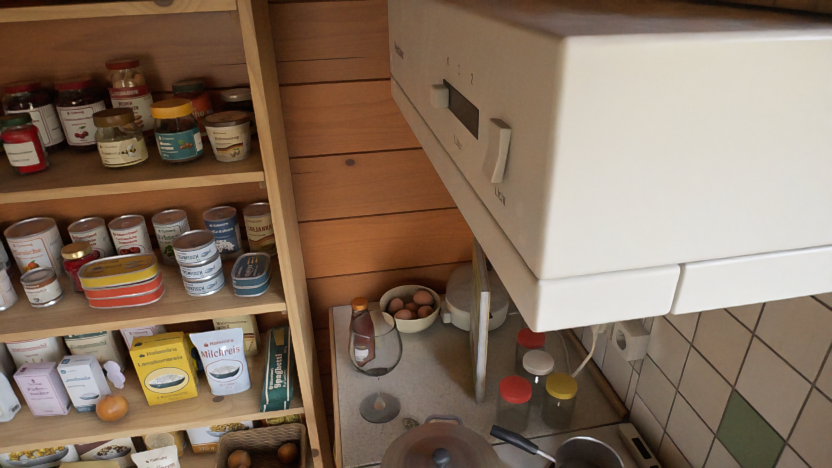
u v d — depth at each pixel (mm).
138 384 1284
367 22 1140
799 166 230
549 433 1061
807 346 633
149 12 788
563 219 219
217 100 1157
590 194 216
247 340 1352
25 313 1050
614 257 234
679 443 913
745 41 197
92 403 1196
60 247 1170
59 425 1169
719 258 250
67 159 1016
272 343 1333
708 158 219
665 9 280
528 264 241
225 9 805
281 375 1231
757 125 215
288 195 1132
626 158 211
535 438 1051
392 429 1077
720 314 783
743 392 749
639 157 212
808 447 643
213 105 1161
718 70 200
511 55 235
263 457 1481
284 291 1056
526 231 239
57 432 1151
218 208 1235
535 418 1096
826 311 603
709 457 836
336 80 1185
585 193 215
